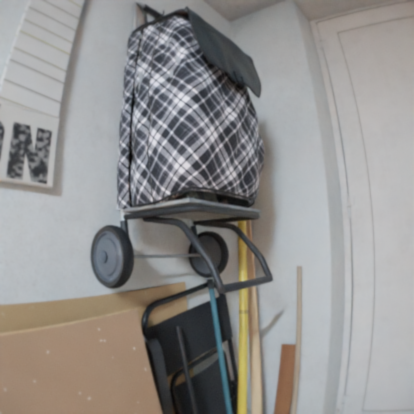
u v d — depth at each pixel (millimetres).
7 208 645
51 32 734
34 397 466
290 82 1386
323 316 1174
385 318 1218
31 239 689
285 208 1347
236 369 1201
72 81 826
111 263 751
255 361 1138
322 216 1238
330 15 1515
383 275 1262
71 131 817
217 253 1070
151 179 756
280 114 1406
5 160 629
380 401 1125
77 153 829
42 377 501
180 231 1132
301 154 1325
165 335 957
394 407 1066
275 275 1337
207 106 746
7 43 644
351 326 1329
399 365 1117
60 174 779
